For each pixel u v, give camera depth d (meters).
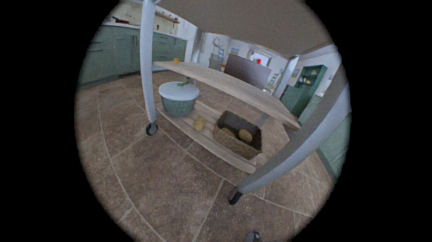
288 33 0.167
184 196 0.320
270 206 0.326
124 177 0.267
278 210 0.302
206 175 0.437
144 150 0.425
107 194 0.170
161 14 1.224
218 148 0.400
